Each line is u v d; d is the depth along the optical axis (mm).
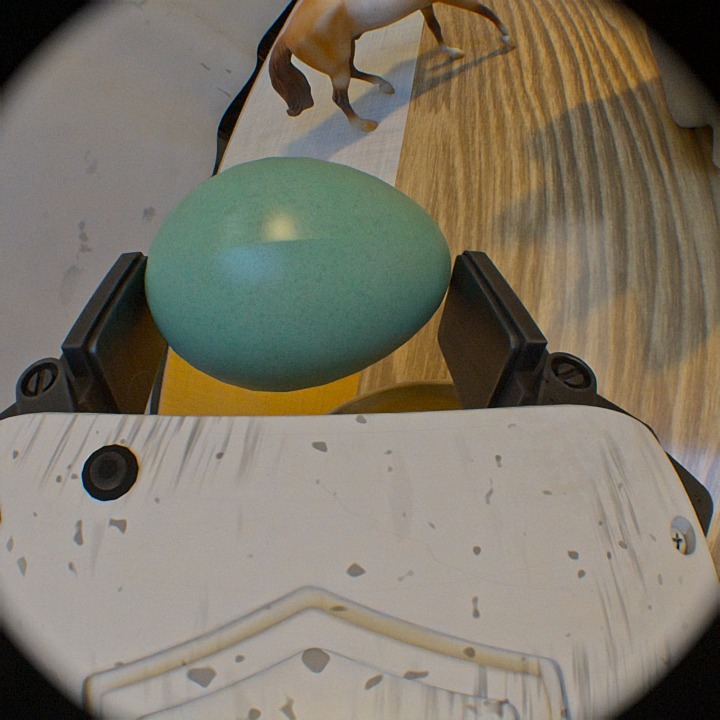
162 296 77
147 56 313
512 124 231
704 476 142
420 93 276
